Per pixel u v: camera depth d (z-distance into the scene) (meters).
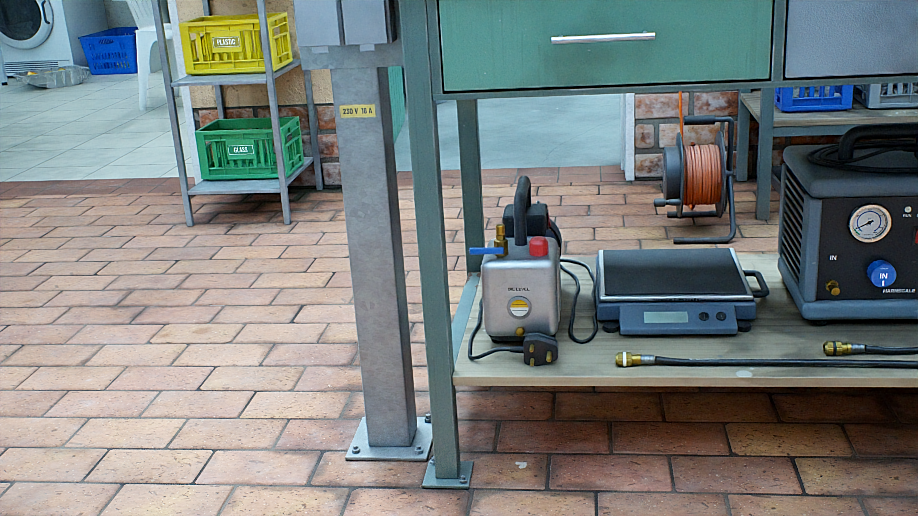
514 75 1.461
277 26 3.191
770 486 1.640
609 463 1.736
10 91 6.311
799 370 1.590
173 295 2.655
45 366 2.275
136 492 1.739
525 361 1.661
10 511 1.706
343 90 1.603
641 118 3.386
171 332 2.413
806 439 1.774
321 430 1.909
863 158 1.709
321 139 3.550
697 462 1.723
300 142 3.419
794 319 1.779
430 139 1.510
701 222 2.977
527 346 1.651
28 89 6.348
